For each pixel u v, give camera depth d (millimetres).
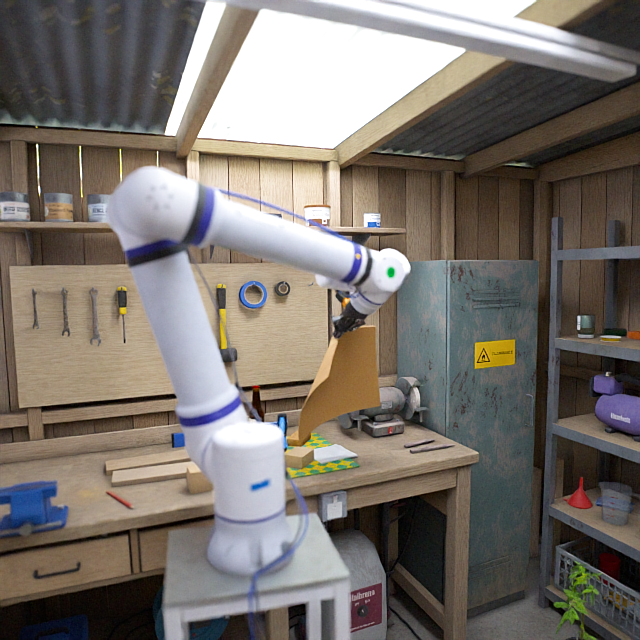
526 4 1241
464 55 1447
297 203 2249
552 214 2708
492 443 2207
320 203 2291
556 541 2557
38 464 1816
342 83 1685
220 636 1872
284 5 918
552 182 2692
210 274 2067
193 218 1005
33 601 1951
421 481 1831
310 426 1757
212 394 1197
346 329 1641
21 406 1835
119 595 2079
